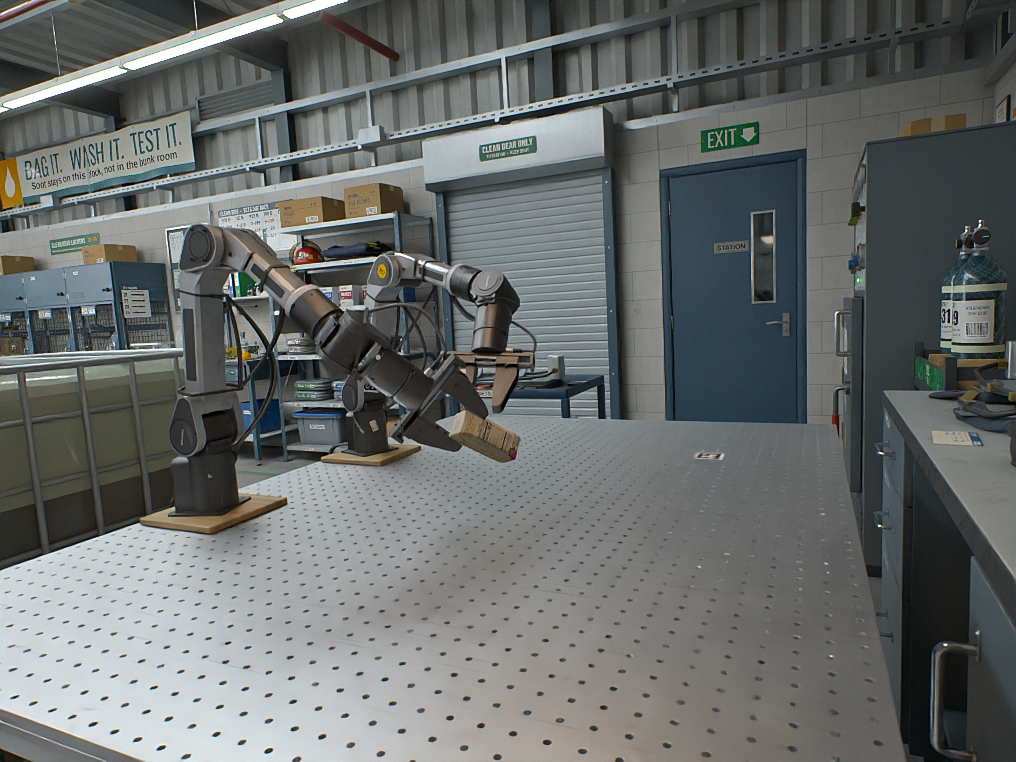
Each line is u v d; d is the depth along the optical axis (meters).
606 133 4.393
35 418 1.668
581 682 0.513
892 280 2.544
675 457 1.226
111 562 0.833
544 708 0.479
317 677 0.538
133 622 0.658
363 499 1.059
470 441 0.932
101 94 6.708
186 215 6.442
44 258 7.517
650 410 4.679
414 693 0.507
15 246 7.729
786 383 4.285
